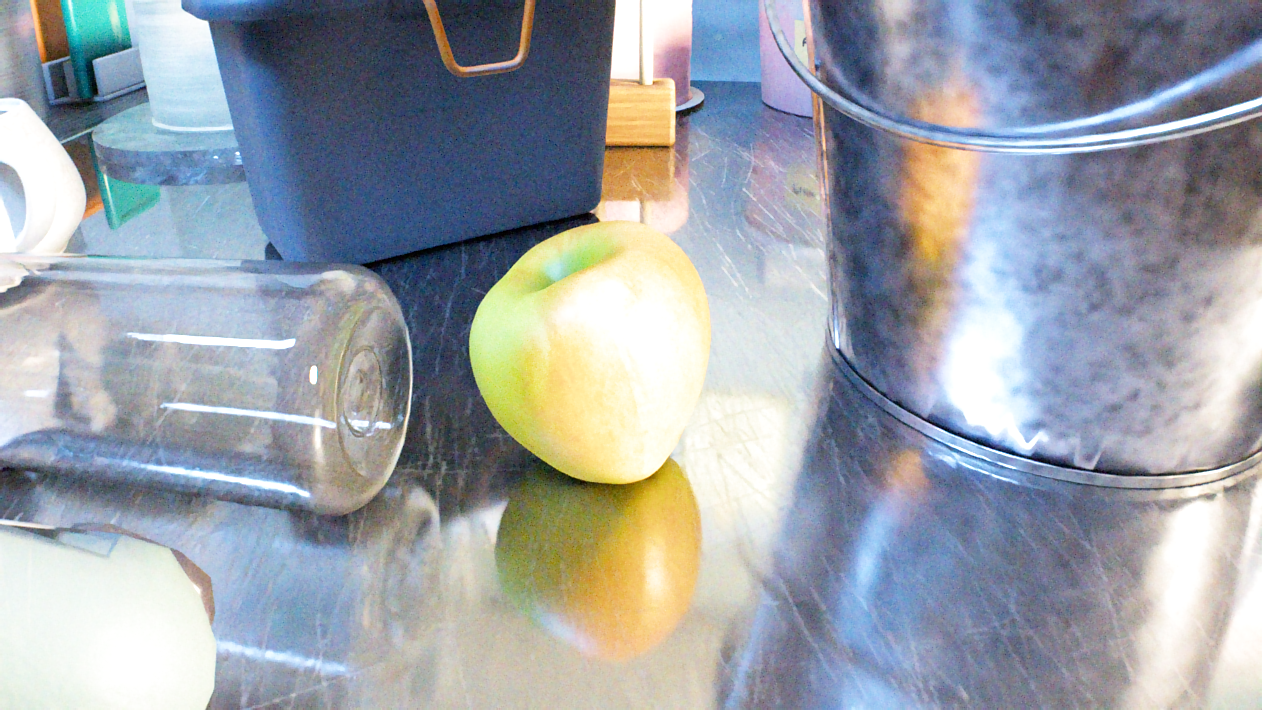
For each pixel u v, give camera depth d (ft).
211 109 1.909
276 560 0.696
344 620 0.638
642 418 0.701
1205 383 0.704
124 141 1.902
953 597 0.662
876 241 0.832
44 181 1.071
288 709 0.558
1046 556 0.701
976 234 0.723
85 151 2.004
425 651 0.614
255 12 0.979
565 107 1.341
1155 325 0.679
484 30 1.193
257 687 0.573
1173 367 0.698
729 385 0.965
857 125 0.796
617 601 0.665
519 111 1.301
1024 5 0.596
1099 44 0.577
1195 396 0.714
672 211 1.496
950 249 0.751
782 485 0.800
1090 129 0.614
